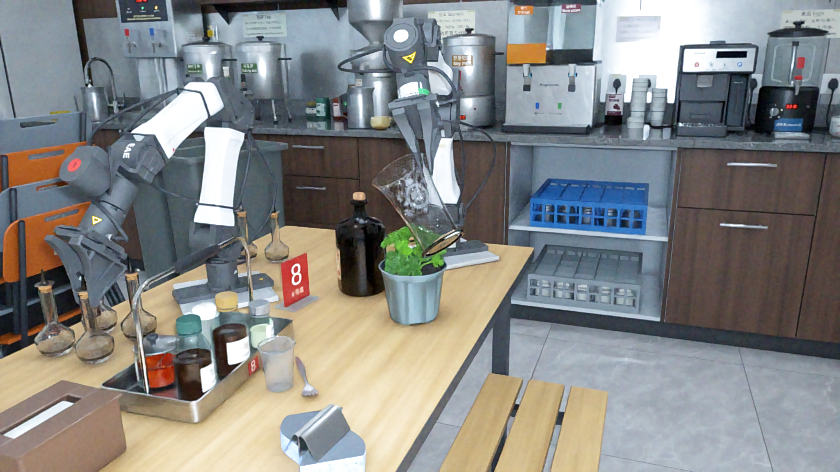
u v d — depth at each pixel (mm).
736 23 2832
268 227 2704
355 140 2973
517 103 2856
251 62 3230
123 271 1023
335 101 3454
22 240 1718
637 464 1936
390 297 1153
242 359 967
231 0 3495
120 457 786
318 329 1147
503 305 1283
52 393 781
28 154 1738
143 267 3775
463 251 1531
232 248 1262
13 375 995
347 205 3083
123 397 874
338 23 3485
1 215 1685
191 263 925
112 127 3431
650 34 2962
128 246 3662
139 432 838
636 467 1922
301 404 900
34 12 3809
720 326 2623
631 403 2273
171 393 927
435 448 2029
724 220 2506
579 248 3276
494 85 2971
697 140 2440
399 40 986
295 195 3171
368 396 918
